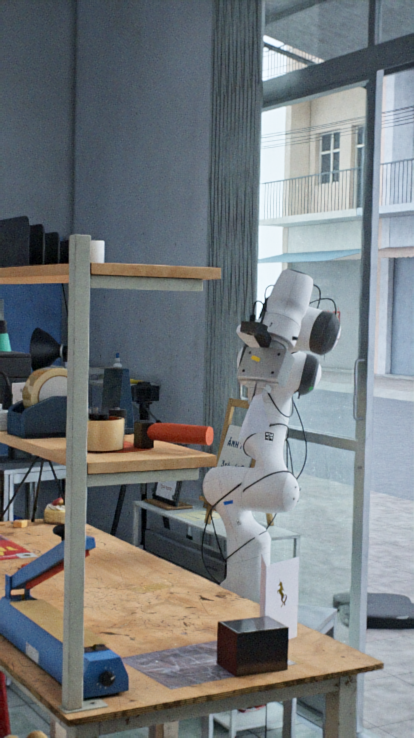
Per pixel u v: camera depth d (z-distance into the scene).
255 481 2.723
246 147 4.210
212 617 2.166
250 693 1.821
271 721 3.747
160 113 4.840
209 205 4.446
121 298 5.210
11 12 5.502
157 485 4.314
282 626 1.858
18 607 1.966
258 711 3.828
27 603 1.994
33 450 1.833
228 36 4.314
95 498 5.495
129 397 1.992
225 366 4.361
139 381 4.659
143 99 4.988
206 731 3.034
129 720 1.711
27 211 5.605
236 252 4.271
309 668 1.871
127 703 1.686
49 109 5.632
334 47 6.366
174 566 2.584
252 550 2.734
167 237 4.790
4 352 2.386
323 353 2.431
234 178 4.280
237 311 4.269
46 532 2.936
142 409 4.643
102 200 5.395
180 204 4.682
